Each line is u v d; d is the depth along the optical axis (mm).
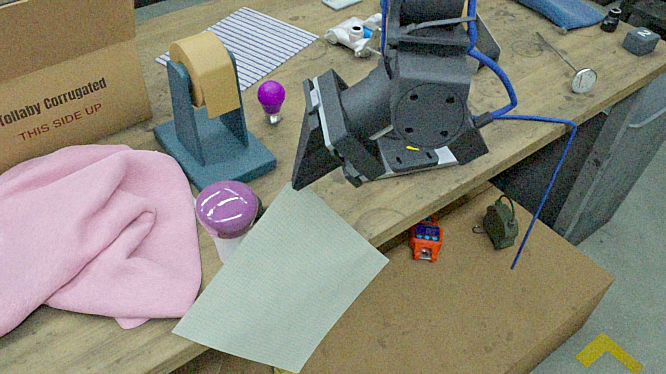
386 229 768
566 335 1492
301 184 609
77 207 682
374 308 1338
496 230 1443
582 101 988
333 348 1261
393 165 825
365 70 1033
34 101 770
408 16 472
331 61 1050
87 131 852
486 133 917
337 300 799
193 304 614
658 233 1844
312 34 1109
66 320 652
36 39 711
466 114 438
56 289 646
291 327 753
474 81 1020
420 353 1260
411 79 429
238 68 1018
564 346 1543
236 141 849
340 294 794
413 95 444
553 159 1567
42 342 632
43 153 824
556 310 1351
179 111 782
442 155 859
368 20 1088
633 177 1669
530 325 1320
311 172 597
